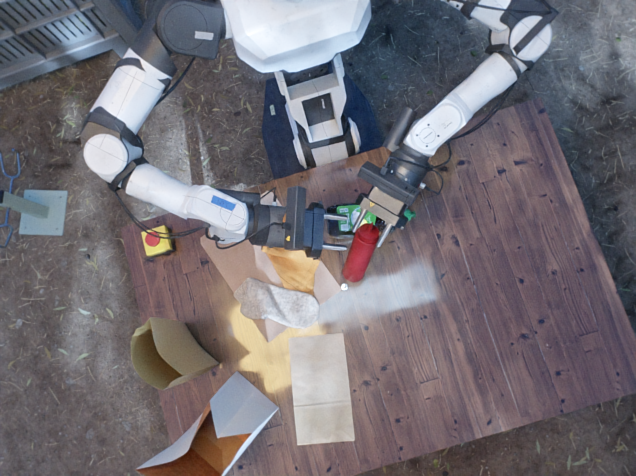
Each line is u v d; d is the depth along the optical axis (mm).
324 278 1428
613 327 1356
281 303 1418
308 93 1380
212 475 1335
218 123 2294
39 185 2313
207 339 1430
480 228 1420
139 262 1478
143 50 930
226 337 1427
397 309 1404
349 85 2095
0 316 2235
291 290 1417
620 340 1350
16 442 2149
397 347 1389
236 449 1379
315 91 1379
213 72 2331
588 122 2173
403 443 1351
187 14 904
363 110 2075
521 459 1996
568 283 1381
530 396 1346
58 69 2392
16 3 1895
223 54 2341
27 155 2339
